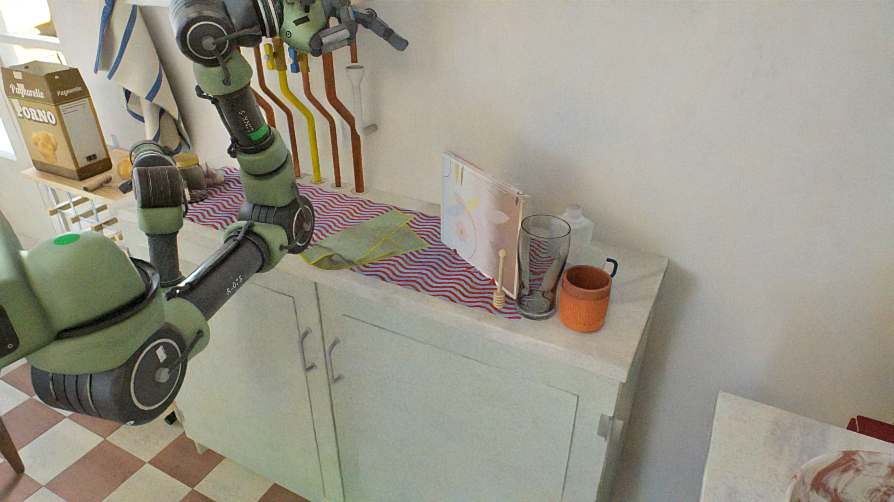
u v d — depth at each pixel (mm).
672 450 1368
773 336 1128
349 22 767
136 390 621
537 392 989
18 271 527
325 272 1107
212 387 1533
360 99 1264
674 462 1381
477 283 1072
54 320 546
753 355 1165
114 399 601
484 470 1151
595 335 942
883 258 977
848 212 971
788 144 968
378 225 1264
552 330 953
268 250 897
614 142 1104
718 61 962
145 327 606
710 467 682
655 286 1064
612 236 1194
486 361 1019
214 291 789
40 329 529
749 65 943
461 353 1040
